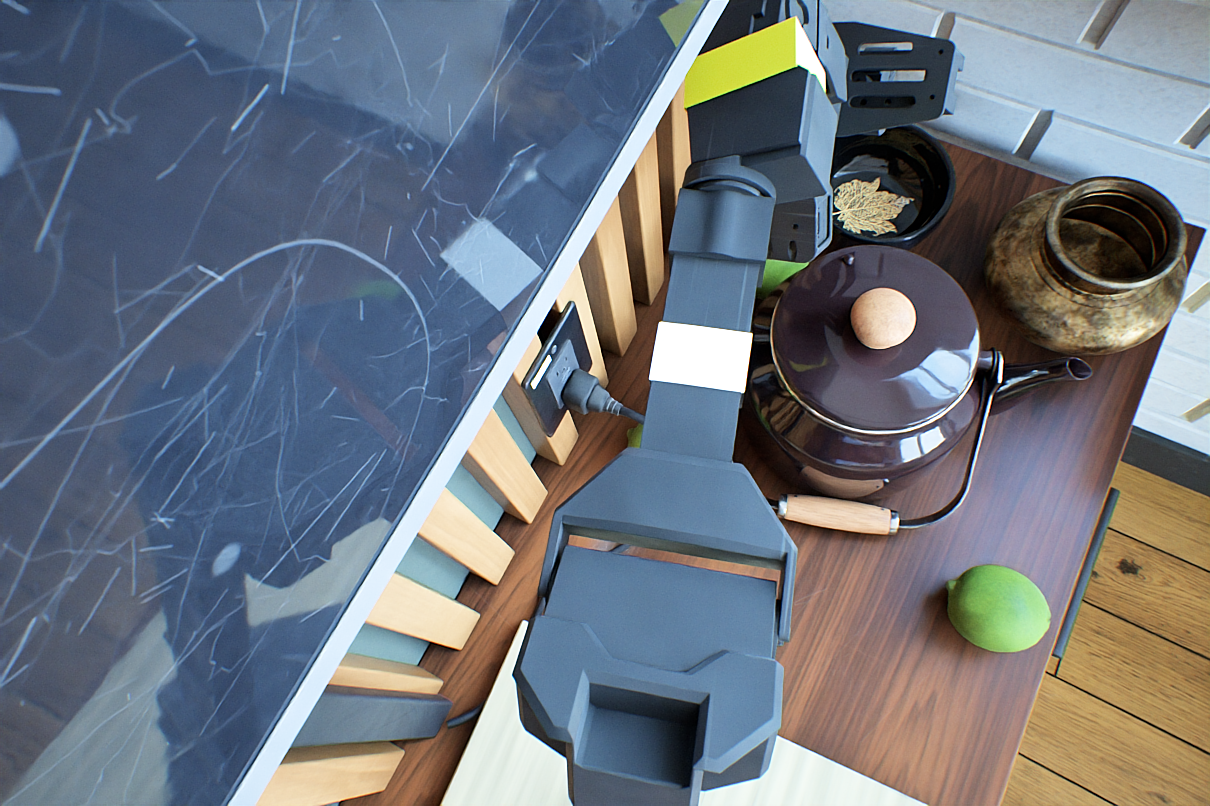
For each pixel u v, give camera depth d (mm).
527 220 294
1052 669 1211
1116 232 772
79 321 149
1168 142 800
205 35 148
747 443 774
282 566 244
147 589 195
